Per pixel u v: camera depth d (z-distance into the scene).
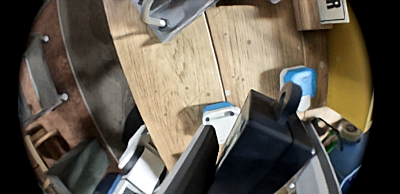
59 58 0.958
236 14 0.180
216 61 0.225
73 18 0.837
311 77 0.171
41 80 0.884
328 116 0.228
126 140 0.999
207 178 0.065
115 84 1.027
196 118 0.239
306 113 0.228
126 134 0.979
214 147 0.078
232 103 0.227
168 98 0.229
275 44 0.191
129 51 0.205
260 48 0.195
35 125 1.319
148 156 0.481
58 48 0.925
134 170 0.418
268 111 0.051
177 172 0.052
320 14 0.136
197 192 0.054
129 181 0.384
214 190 0.059
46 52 0.935
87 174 0.945
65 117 1.185
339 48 0.152
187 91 0.223
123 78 1.007
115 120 1.144
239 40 0.193
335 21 0.113
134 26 0.191
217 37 0.193
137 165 0.433
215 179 0.056
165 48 0.202
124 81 1.015
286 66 0.201
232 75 0.211
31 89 1.100
